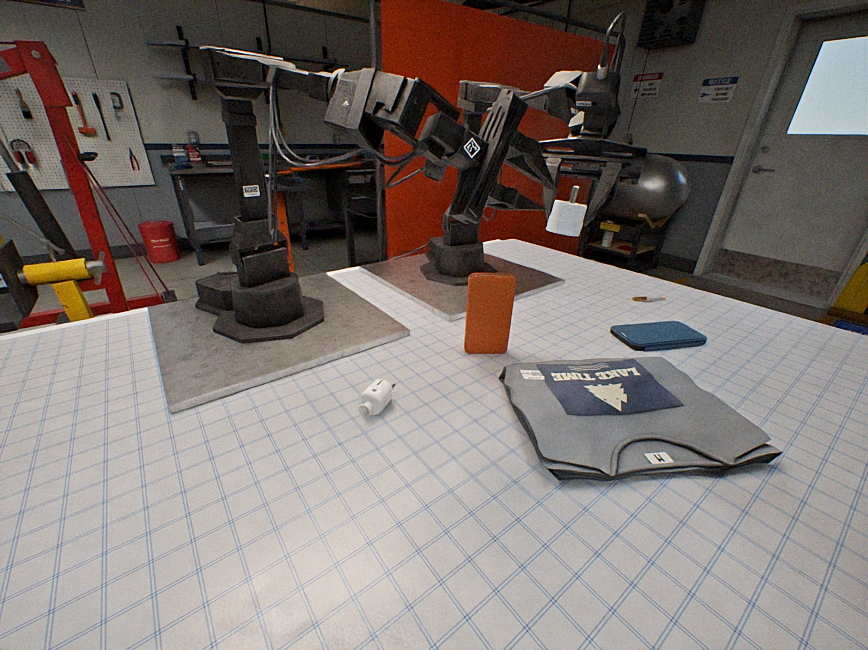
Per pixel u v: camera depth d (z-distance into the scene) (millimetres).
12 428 498
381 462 457
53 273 1310
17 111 3168
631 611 318
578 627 307
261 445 479
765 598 329
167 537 369
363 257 4159
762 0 2971
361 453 470
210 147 4050
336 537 372
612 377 581
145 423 511
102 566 343
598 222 3808
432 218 2032
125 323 771
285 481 430
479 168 442
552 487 429
